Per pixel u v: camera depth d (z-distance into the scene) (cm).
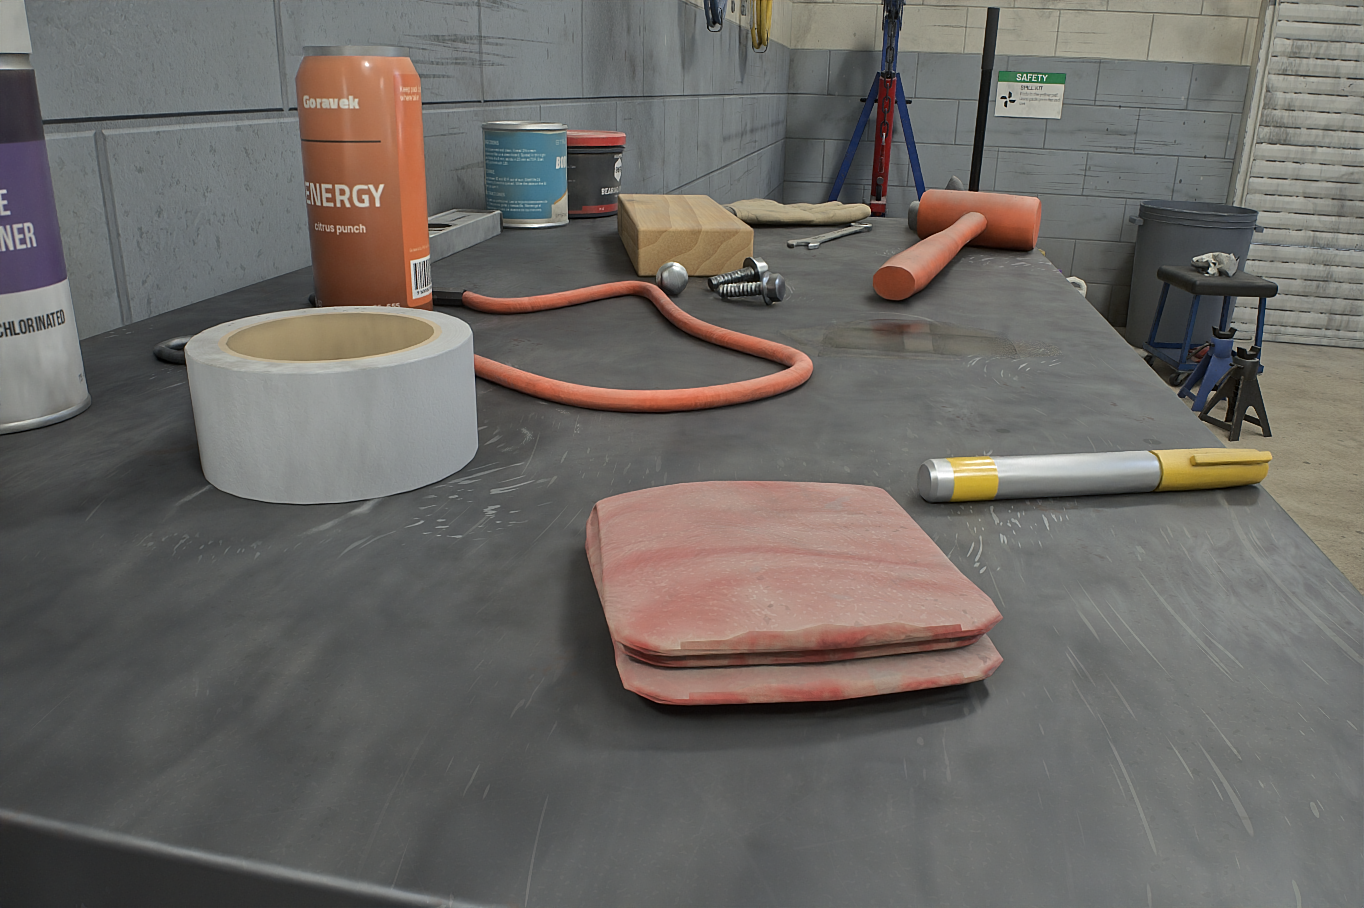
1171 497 37.0
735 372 51.7
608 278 75.6
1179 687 25.0
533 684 24.6
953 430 43.8
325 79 50.4
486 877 18.5
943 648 24.4
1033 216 91.4
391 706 23.6
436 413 36.0
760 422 44.2
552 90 136.3
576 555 31.4
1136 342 439.5
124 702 23.3
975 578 30.5
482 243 90.6
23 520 32.7
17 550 30.6
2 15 37.0
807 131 474.9
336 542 31.8
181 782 20.7
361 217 52.9
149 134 61.0
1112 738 23.0
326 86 50.6
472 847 19.3
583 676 25.0
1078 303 71.3
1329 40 416.3
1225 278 371.2
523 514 34.3
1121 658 26.3
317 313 41.1
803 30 459.9
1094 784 21.4
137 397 45.6
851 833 19.9
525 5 123.1
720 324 62.0
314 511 34.1
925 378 51.6
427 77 98.5
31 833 19.4
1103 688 24.9
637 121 185.4
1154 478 36.7
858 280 77.3
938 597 25.2
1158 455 37.0
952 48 450.7
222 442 34.5
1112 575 30.9
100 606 27.5
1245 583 30.5
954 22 446.8
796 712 23.8
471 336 38.4
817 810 20.5
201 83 65.3
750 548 26.7
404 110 52.5
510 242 91.5
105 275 58.5
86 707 23.0
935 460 35.8
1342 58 416.8
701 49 242.5
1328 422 344.0
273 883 18.5
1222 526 34.6
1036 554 32.2
